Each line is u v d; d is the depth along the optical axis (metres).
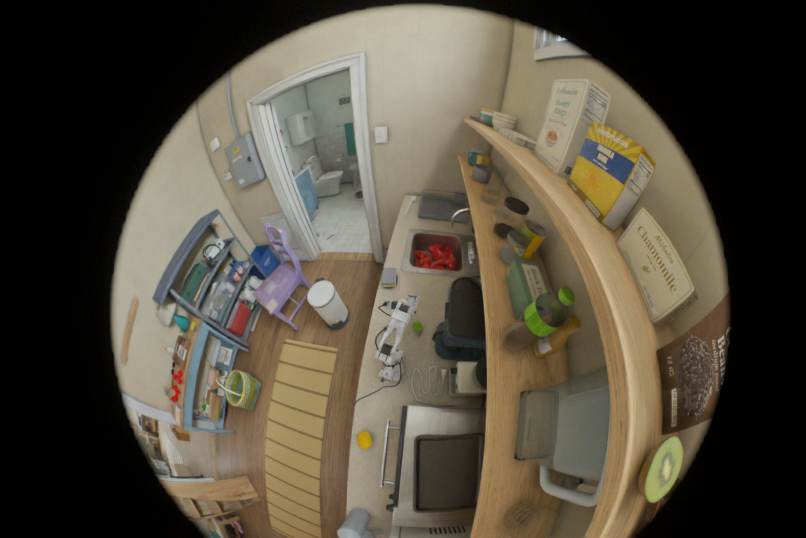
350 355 1.686
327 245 2.345
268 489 0.904
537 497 0.231
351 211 2.733
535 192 0.219
